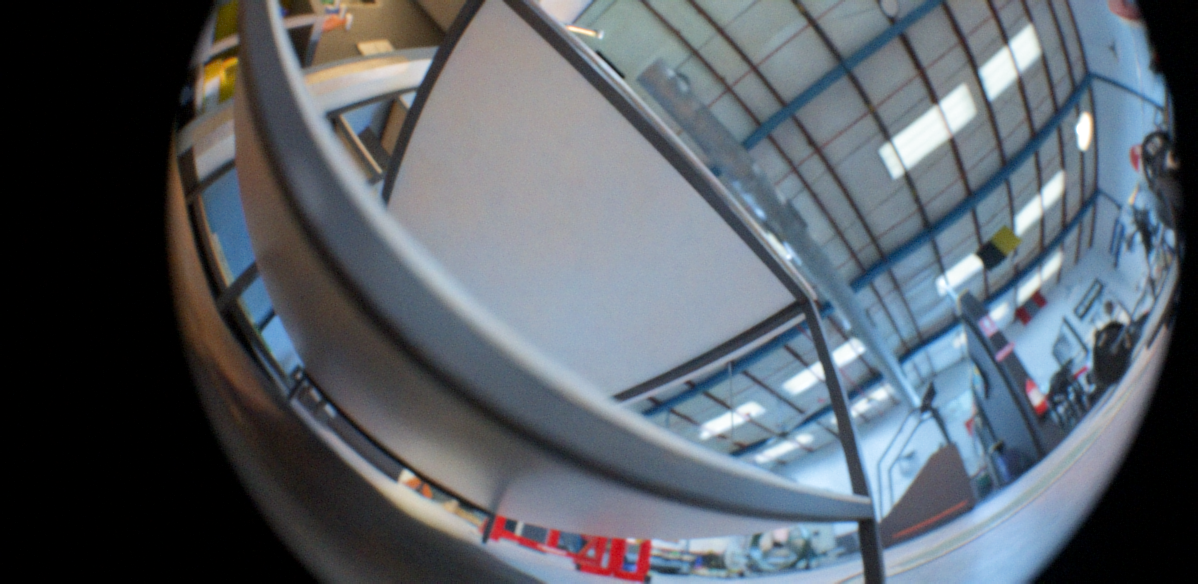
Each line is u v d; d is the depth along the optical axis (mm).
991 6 3574
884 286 8099
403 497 870
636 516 349
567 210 838
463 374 122
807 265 5403
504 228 884
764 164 6705
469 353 132
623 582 954
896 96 5505
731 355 1027
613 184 794
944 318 8384
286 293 227
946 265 7246
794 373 9398
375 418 407
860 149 6267
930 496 1701
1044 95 4030
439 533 450
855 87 5674
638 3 5430
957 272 7438
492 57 656
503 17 608
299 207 83
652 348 1061
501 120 733
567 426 147
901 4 4446
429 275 138
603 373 1163
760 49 5648
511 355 152
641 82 4287
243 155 114
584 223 852
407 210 894
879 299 7871
